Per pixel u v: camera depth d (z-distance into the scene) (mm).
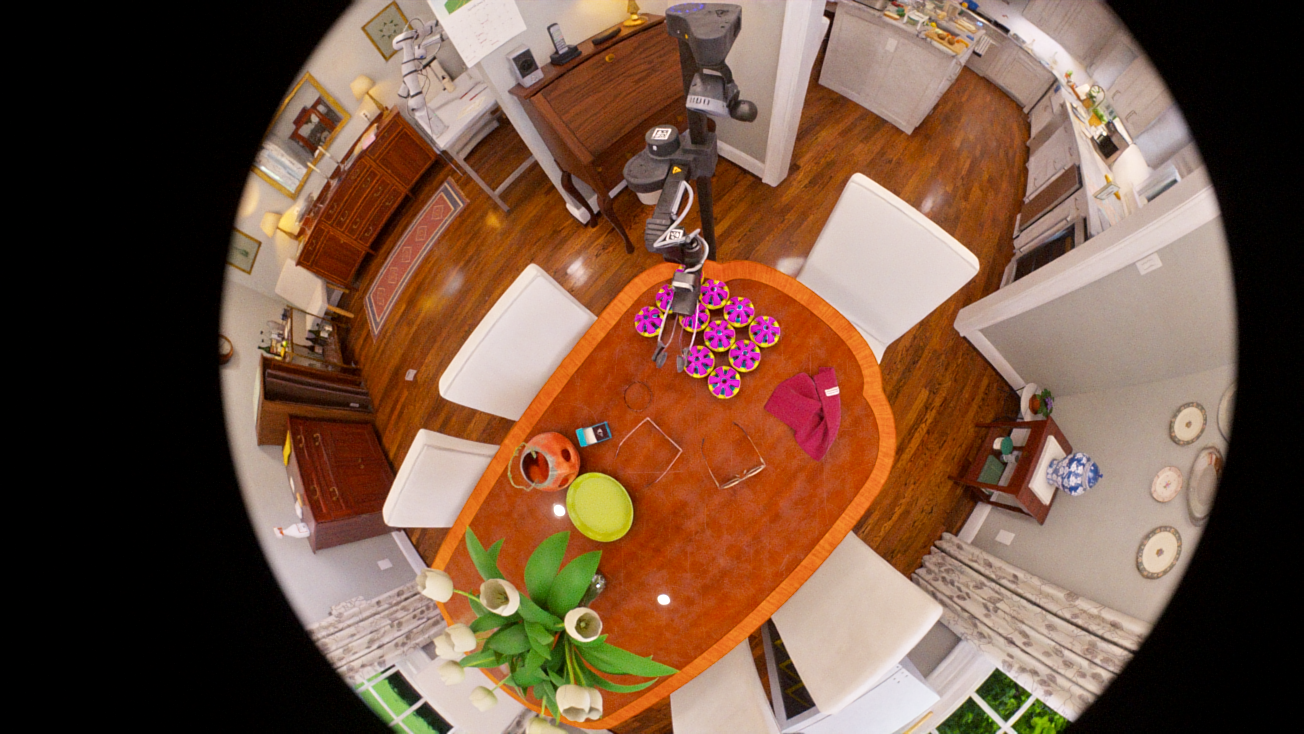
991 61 2185
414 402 1533
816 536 742
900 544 1385
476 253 1781
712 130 1484
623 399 824
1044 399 1194
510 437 793
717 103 391
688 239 624
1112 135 825
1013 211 1914
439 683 387
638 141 1185
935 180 1931
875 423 810
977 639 649
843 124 2035
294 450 539
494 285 1720
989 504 1244
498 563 694
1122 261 503
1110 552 407
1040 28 1239
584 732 874
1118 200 967
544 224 1814
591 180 1142
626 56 893
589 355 850
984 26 1787
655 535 743
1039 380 1316
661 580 711
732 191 1851
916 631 478
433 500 646
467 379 643
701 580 713
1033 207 1576
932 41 1176
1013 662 421
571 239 1782
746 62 1117
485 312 1678
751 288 894
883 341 1126
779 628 797
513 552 708
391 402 1524
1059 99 1471
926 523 1407
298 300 1083
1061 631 350
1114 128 777
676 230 635
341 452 961
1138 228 385
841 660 539
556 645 422
